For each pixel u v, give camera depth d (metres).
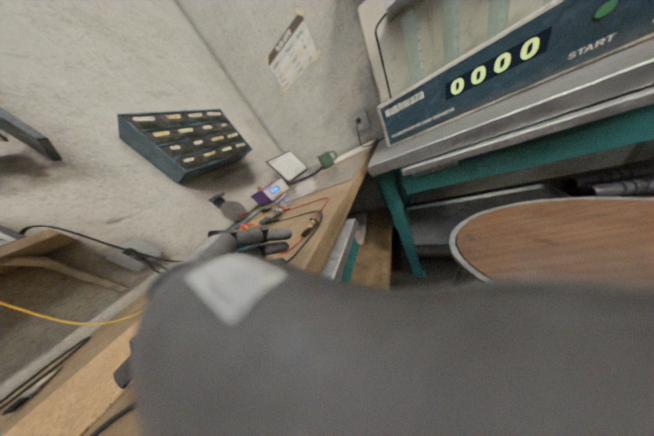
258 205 0.971
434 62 0.545
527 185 0.808
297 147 1.187
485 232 0.352
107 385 0.205
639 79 0.240
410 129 0.502
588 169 0.746
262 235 0.113
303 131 1.078
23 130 0.356
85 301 0.455
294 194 0.700
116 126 0.562
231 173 0.886
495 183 0.920
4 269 0.349
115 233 0.520
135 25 0.654
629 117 0.274
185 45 0.802
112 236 0.514
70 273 0.431
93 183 0.501
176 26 0.783
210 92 0.867
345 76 0.792
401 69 0.583
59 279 0.429
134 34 0.646
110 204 0.522
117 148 0.555
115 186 0.537
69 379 0.271
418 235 0.877
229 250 0.063
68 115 0.485
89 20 0.553
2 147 0.398
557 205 0.325
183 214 0.676
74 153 0.482
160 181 0.634
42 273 0.412
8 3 0.437
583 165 0.741
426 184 0.483
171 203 0.650
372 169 0.496
